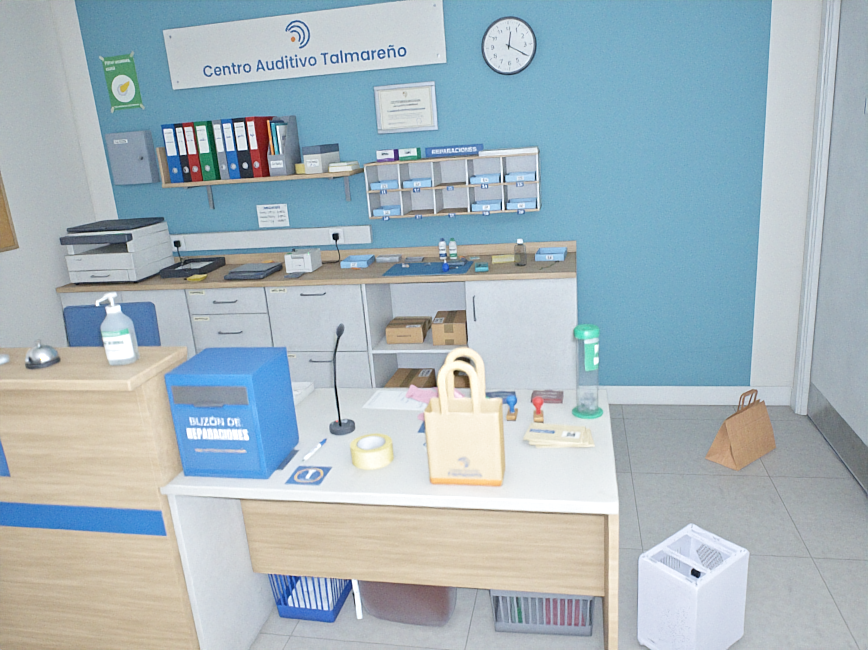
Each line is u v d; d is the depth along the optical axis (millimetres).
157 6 3795
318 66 3694
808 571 2419
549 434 1918
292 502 2185
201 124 3646
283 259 4078
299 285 3553
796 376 3606
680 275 3659
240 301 3674
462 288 3909
